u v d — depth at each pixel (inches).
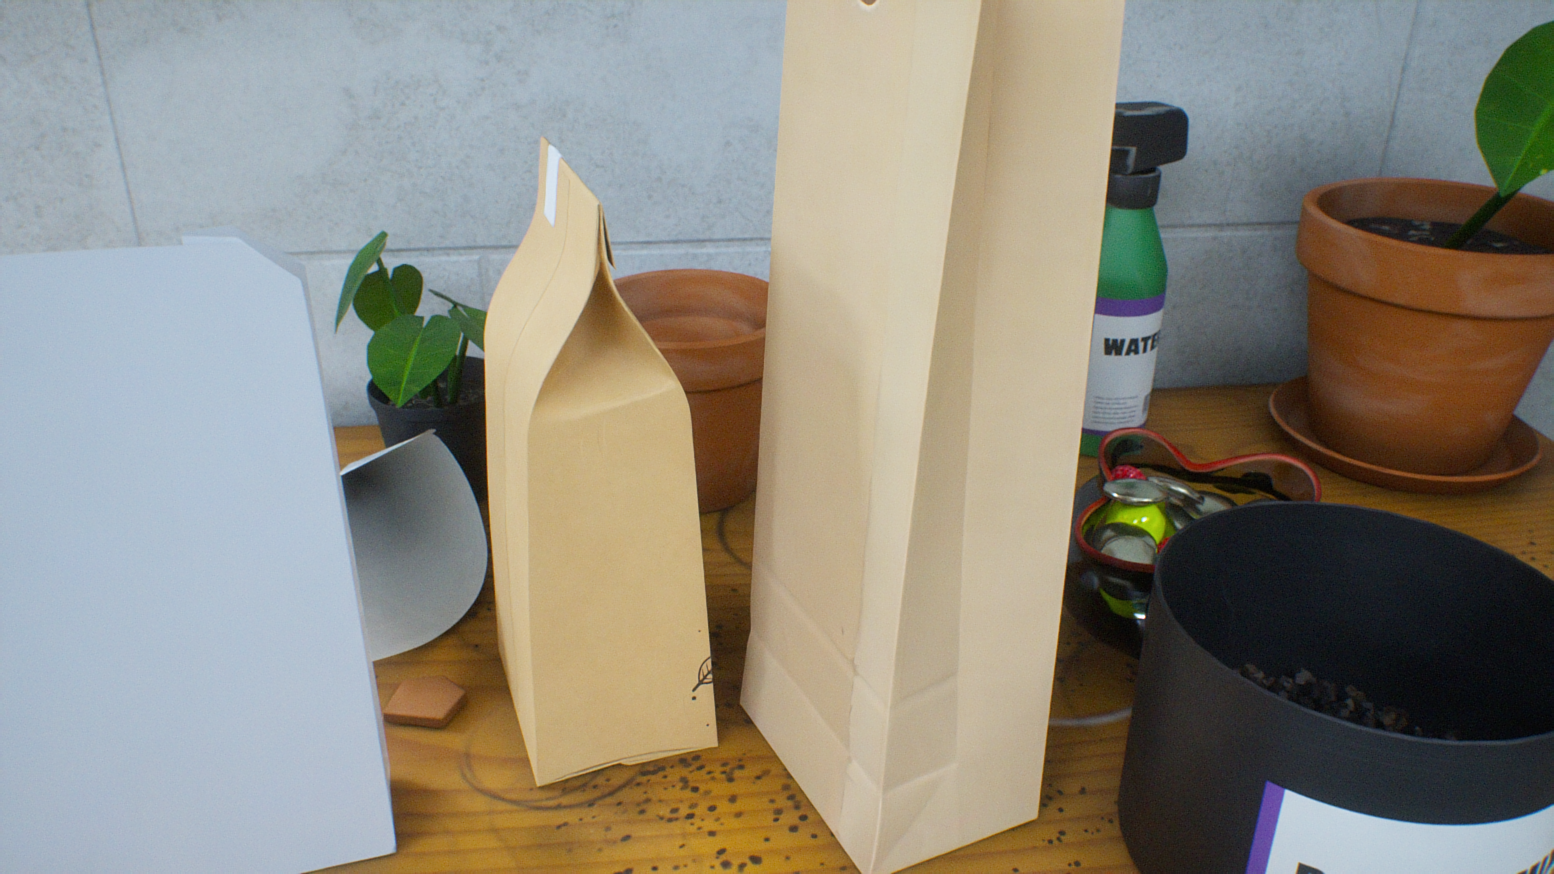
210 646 17.64
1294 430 33.66
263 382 16.32
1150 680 19.11
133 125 30.00
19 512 16.08
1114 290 30.54
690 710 21.93
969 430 18.05
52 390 15.57
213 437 16.42
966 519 18.50
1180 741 18.30
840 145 17.59
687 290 31.33
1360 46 33.11
